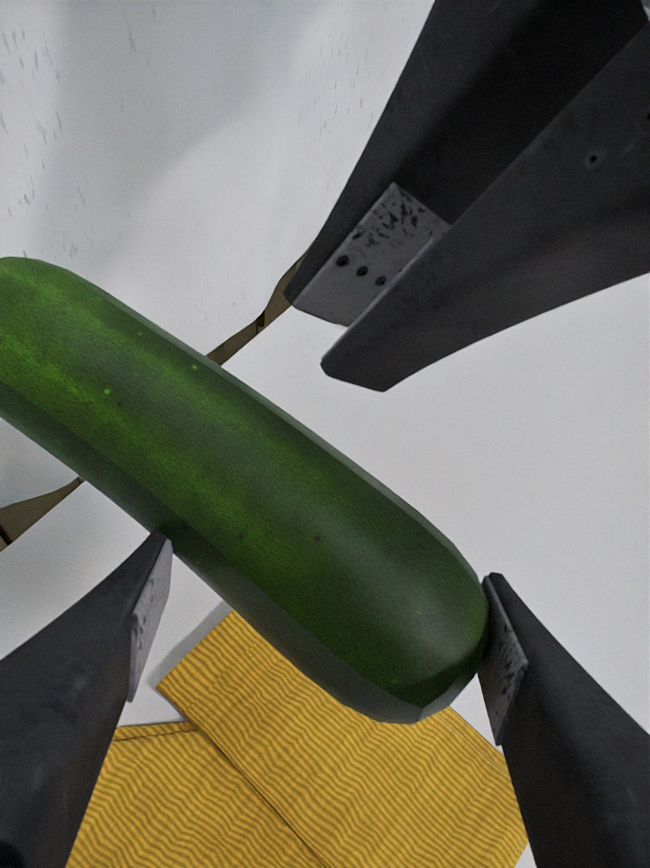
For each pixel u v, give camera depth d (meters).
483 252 0.099
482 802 0.239
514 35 0.101
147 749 0.247
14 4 0.187
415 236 0.127
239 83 0.269
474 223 0.101
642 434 0.370
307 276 0.127
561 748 0.107
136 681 0.128
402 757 0.248
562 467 0.351
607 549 0.324
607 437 0.366
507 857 0.226
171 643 0.277
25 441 0.276
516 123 0.115
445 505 0.330
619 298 0.436
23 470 0.291
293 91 0.319
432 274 0.105
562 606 0.304
